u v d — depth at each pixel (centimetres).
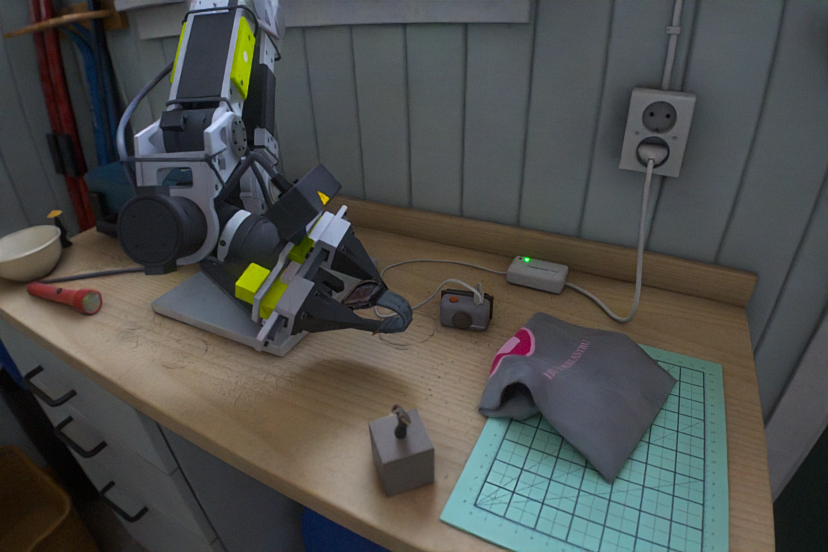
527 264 65.5
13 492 119.2
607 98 56.5
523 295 63.3
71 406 69.7
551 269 64.1
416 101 68.9
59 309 63.0
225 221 45.0
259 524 79.2
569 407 40.6
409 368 51.2
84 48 97.4
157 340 56.5
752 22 45.1
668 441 41.0
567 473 38.8
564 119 60.3
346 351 54.0
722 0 45.5
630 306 60.3
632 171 59.4
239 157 46.2
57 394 70.5
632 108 52.2
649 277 63.5
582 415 40.0
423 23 62.6
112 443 66.4
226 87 44.6
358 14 65.0
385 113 72.3
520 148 65.0
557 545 33.3
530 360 44.5
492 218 72.5
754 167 52.0
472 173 70.3
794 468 67.5
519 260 66.6
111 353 54.4
